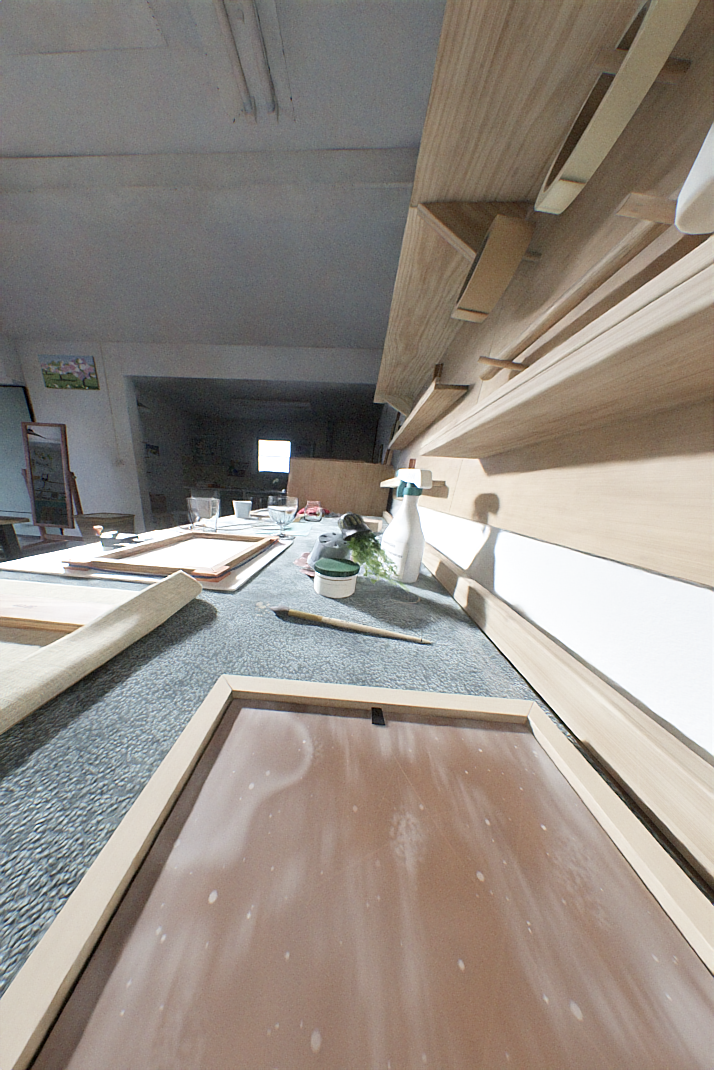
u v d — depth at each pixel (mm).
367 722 170
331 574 369
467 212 395
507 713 177
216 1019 73
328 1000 77
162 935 86
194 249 1350
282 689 186
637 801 141
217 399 3834
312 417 4510
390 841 113
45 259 1474
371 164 916
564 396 159
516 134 317
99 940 86
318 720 169
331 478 1590
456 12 239
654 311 96
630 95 174
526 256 345
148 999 76
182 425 4559
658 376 127
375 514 1639
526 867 108
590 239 261
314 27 675
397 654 260
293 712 174
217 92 799
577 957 87
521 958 86
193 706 187
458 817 123
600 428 222
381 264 1371
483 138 322
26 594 336
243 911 92
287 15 660
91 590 359
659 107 207
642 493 183
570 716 187
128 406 2535
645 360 114
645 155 214
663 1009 79
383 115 826
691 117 183
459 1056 71
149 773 143
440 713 180
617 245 187
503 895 100
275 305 1736
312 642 272
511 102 291
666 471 170
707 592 156
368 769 141
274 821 117
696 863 117
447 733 166
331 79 759
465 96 289
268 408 3891
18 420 2636
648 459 182
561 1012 78
